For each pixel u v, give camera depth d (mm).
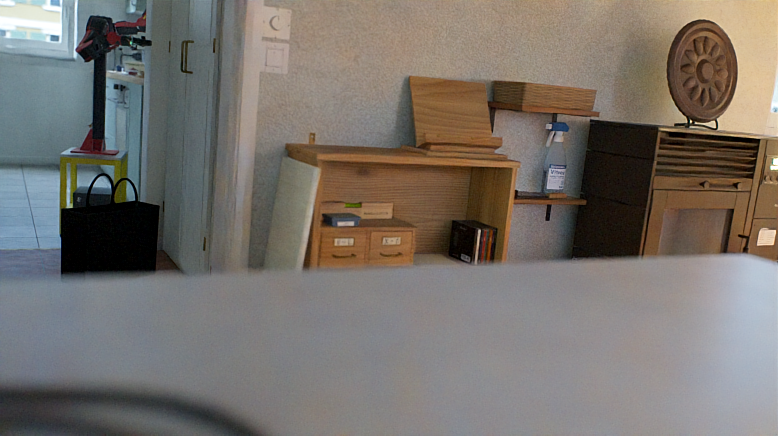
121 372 558
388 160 2118
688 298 949
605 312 847
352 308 772
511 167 2334
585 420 550
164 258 3840
